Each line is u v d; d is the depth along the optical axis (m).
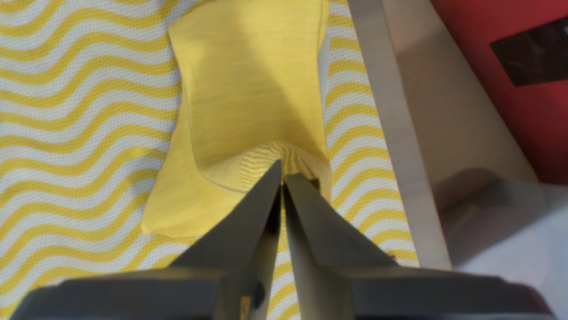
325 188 0.144
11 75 0.194
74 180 0.201
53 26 0.193
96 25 0.194
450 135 0.414
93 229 0.204
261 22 0.158
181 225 0.205
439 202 0.420
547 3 0.274
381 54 0.208
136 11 0.195
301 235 0.089
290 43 0.168
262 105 0.177
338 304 0.059
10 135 0.196
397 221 0.216
